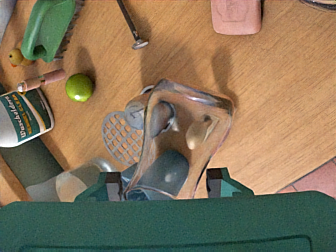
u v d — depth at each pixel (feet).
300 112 1.389
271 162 1.544
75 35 1.919
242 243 0.522
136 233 0.544
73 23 1.895
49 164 2.558
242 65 1.457
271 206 0.591
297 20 1.261
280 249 0.504
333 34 1.205
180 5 1.508
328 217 0.542
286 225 0.543
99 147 2.143
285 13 1.277
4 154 2.368
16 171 2.354
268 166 1.560
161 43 1.634
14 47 2.282
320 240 0.499
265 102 1.460
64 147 2.348
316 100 1.334
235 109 1.519
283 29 1.305
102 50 1.849
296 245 0.508
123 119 1.941
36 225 0.559
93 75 1.951
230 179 0.729
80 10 1.833
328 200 0.584
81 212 0.594
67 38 1.962
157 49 1.659
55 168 2.571
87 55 1.922
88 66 1.948
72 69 2.029
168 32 1.592
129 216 0.583
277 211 0.577
